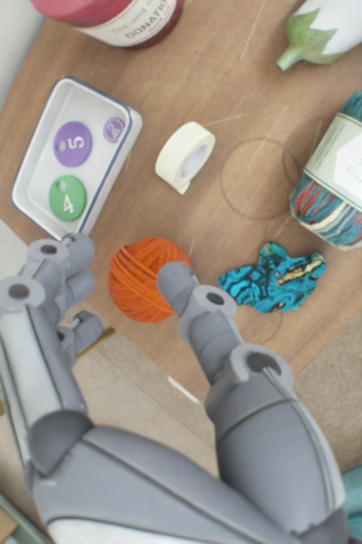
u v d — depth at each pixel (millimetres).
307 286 329
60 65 377
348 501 903
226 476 86
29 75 394
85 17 245
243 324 367
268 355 120
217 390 117
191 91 333
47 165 406
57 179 397
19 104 408
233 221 348
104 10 244
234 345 124
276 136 316
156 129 354
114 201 388
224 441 93
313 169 259
